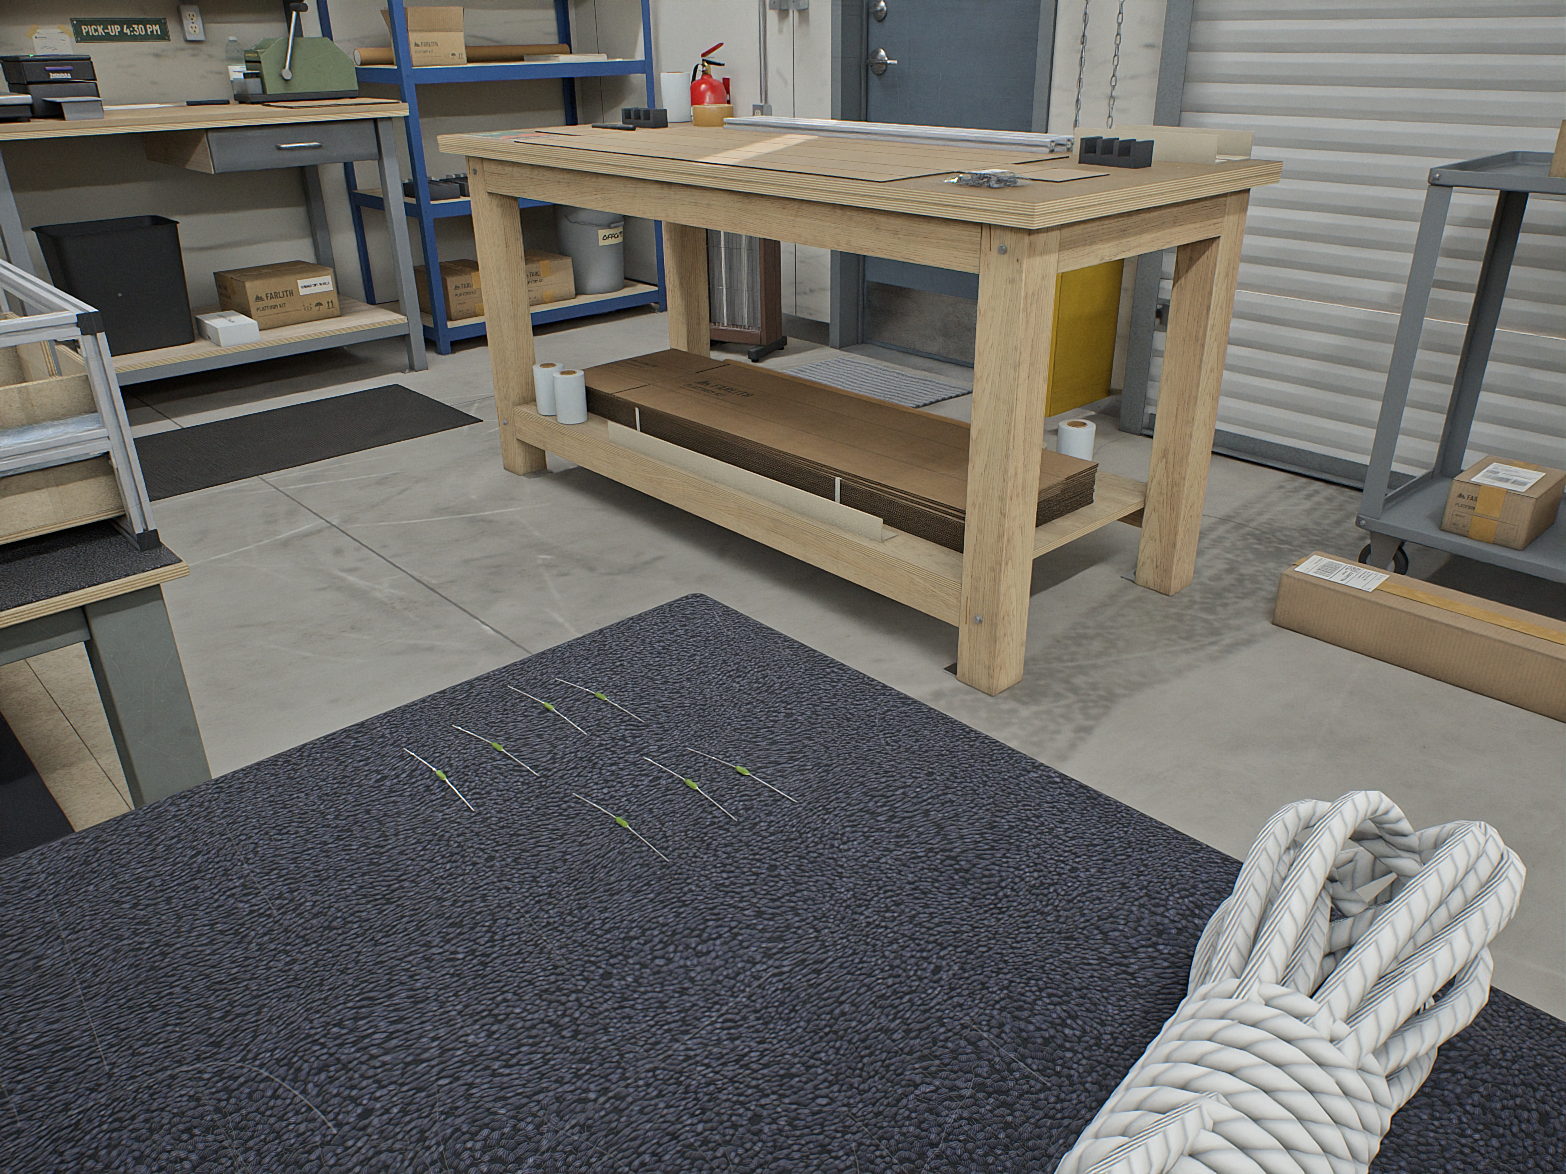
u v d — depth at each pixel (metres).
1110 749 2.007
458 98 4.842
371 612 2.514
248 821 0.449
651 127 3.069
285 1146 0.318
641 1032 0.353
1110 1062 0.340
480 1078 0.338
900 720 0.509
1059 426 2.569
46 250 3.617
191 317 3.857
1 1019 0.360
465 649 2.359
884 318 4.424
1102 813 0.447
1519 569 2.320
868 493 2.407
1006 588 2.083
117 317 3.687
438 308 4.403
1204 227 2.159
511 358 3.133
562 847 0.433
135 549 1.520
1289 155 2.999
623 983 0.371
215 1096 0.333
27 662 2.073
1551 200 2.619
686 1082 0.336
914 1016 0.357
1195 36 3.090
